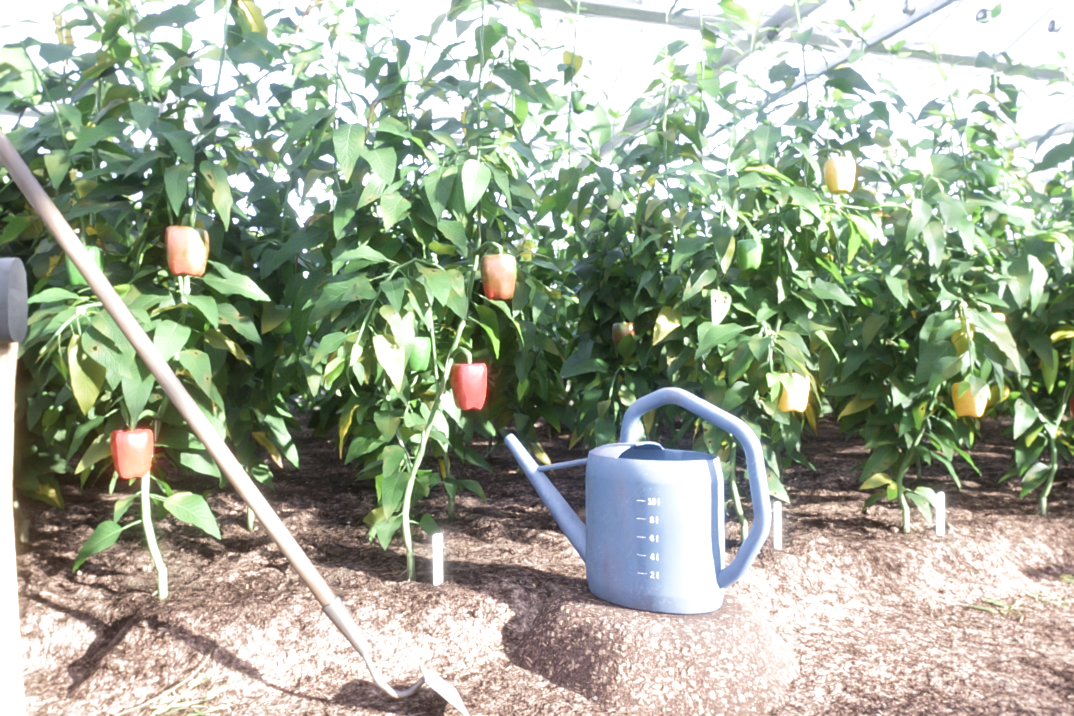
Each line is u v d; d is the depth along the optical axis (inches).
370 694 51.53
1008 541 78.60
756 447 53.36
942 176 73.44
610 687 49.93
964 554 75.65
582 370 87.94
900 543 76.70
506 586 63.93
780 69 67.32
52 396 70.32
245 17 61.79
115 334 52.12
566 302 130.78
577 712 48.40
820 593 68.28
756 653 52.46
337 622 47.25
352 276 58.21
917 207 69.33
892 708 48.08
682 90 234.37
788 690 51.34
